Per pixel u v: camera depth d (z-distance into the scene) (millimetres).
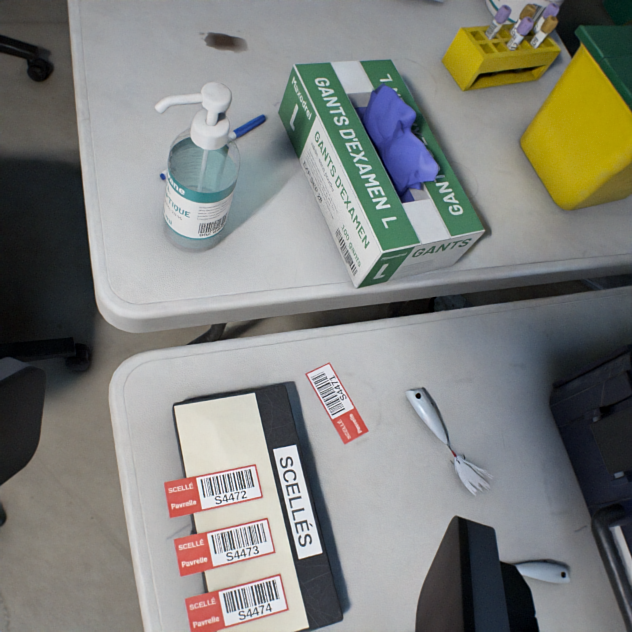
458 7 880
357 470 526
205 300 554
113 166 585
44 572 1040
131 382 501
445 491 541
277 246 601
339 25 778
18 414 104
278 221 614
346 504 510
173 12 701
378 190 571
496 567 87
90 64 631
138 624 1050
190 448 470
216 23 713
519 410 602
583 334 671
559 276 726
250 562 447
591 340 671
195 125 443
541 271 698
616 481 519
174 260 561
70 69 1533
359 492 518
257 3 751
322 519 499
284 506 472
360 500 515
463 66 775
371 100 605
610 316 696
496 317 644
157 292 542
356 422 544
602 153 654
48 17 1588
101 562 1076
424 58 800
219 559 440
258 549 451
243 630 425
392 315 1192
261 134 657
